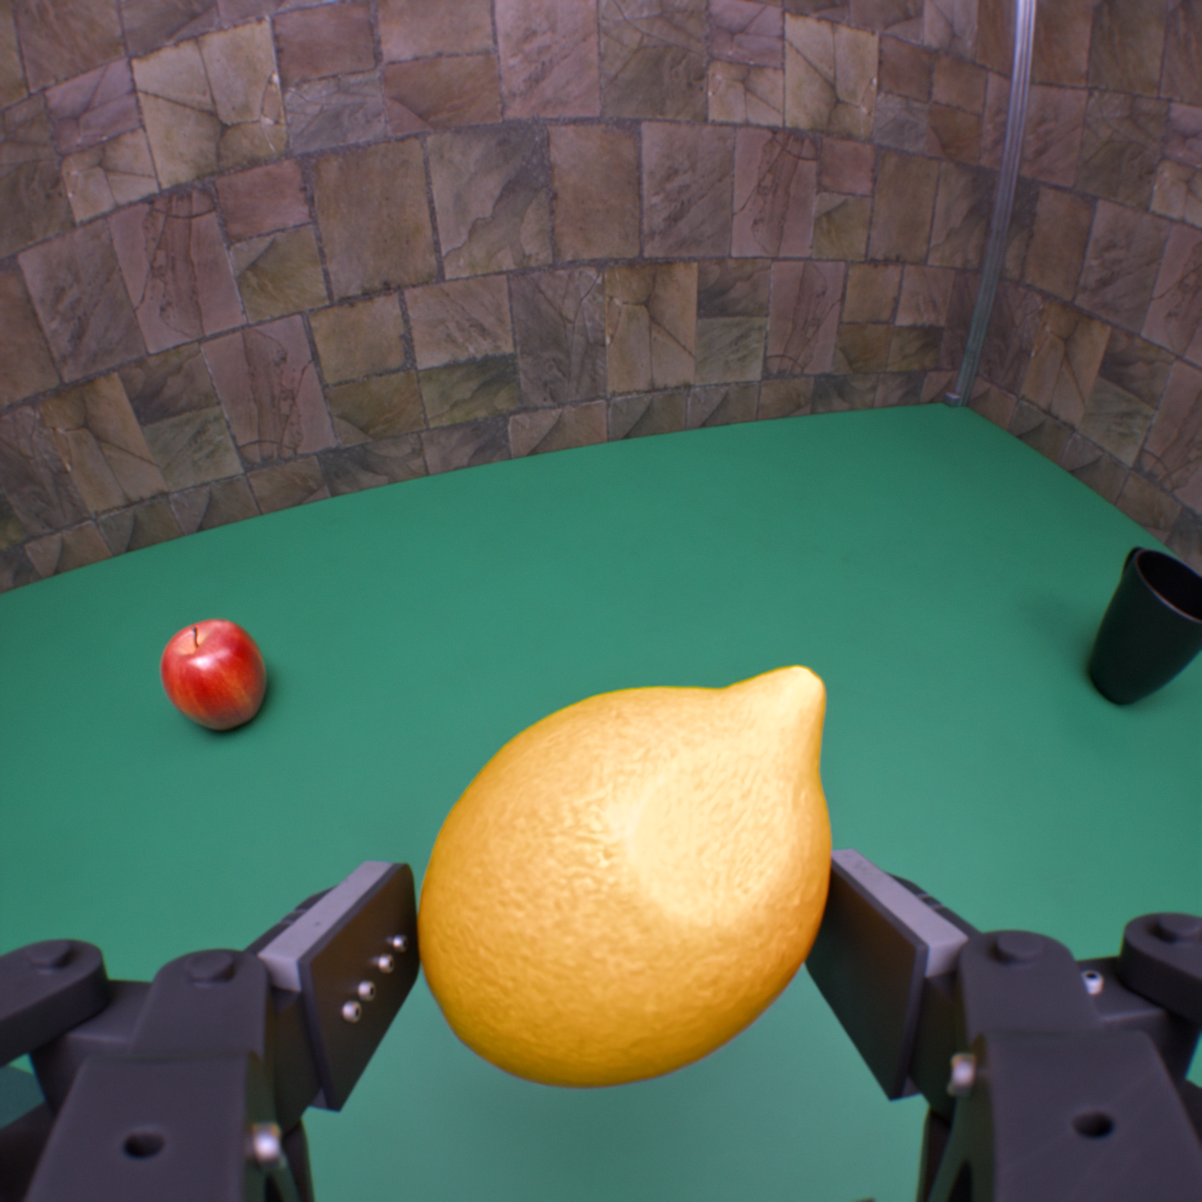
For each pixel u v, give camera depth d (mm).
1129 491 524
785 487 581
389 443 595
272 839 315
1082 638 397
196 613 478
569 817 64
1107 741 321
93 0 225
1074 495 568
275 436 549
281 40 314
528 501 579
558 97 412
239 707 355
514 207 473
